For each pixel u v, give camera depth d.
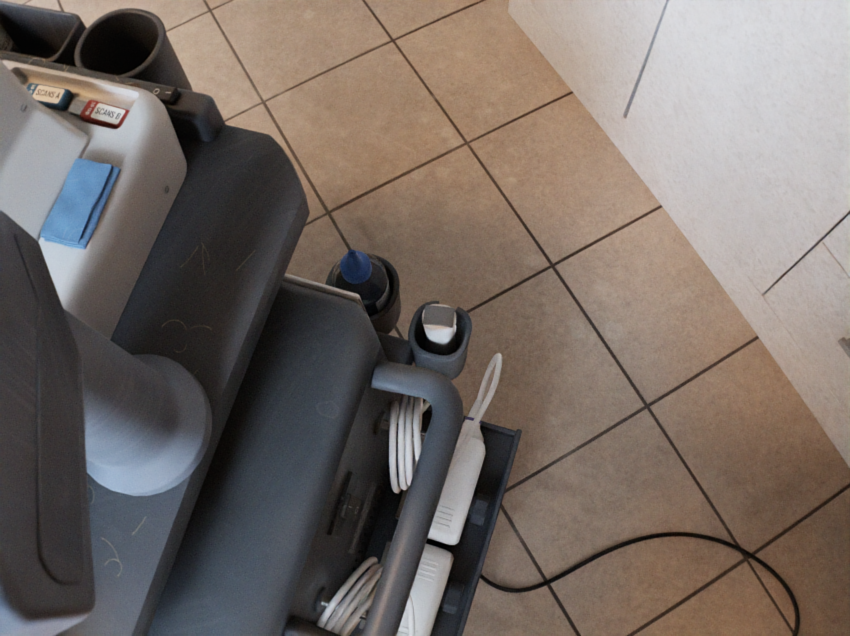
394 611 0.544
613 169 1.384
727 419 1.220
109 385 0.380
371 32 1.512
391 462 0.735
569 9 1.282
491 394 0.905
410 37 1.504
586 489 1.191
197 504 0.574
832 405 1.147
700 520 1.166
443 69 1.473
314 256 1.344
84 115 0.511
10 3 0.611
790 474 1.184
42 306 0.298
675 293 1.298
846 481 1.176
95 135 0.497
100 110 0.511
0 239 0.291
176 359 0.524
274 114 1.451
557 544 1.164
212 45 1.519
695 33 0.996
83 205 0.468
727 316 1.280
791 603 1.115
